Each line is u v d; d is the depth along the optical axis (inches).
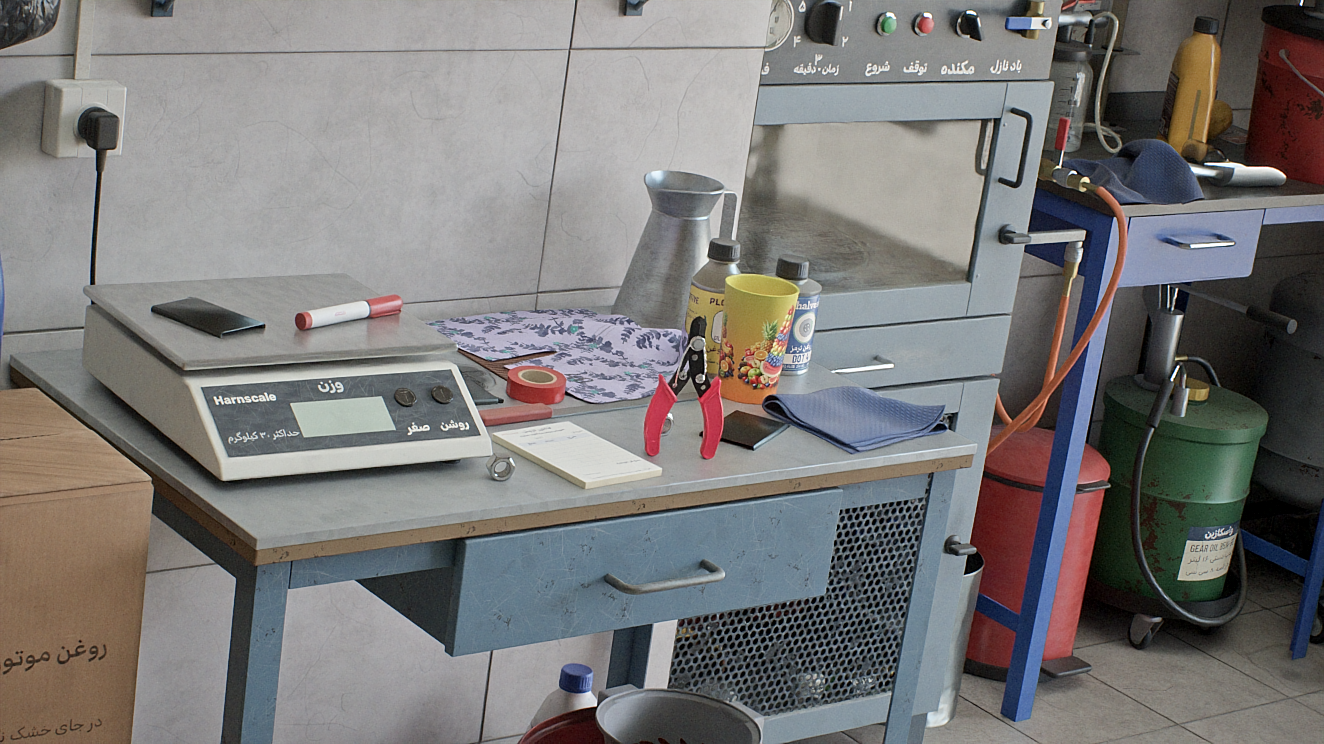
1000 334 154.72
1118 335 194.93
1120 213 150.56
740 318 115.99
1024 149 148.74
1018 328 188.26
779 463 110.41
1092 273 164.03
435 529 99.98
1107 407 185.42
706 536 108.42
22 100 106.92
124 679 96.96
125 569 95.41
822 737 166.34
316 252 117.71
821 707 156.10
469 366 116.71
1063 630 178.64
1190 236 167.26
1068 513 168.80
